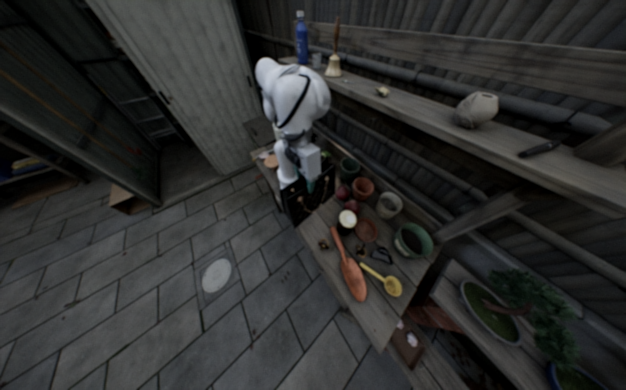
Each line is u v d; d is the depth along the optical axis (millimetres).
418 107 414
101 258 1357
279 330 1063
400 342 737
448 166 649
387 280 531
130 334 1044
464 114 321
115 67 1761
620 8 286
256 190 1881
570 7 322
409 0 517
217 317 1105
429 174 730
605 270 426
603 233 409
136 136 2018
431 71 552
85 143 1241
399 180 870
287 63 740
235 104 1601
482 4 405
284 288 1223
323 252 608
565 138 393
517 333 461
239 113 1680
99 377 921
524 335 484
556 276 527
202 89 1353
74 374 928
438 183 712
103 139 1459
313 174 338
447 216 721
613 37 301
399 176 887
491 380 928
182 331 1055
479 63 332
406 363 693
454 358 987
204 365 956
